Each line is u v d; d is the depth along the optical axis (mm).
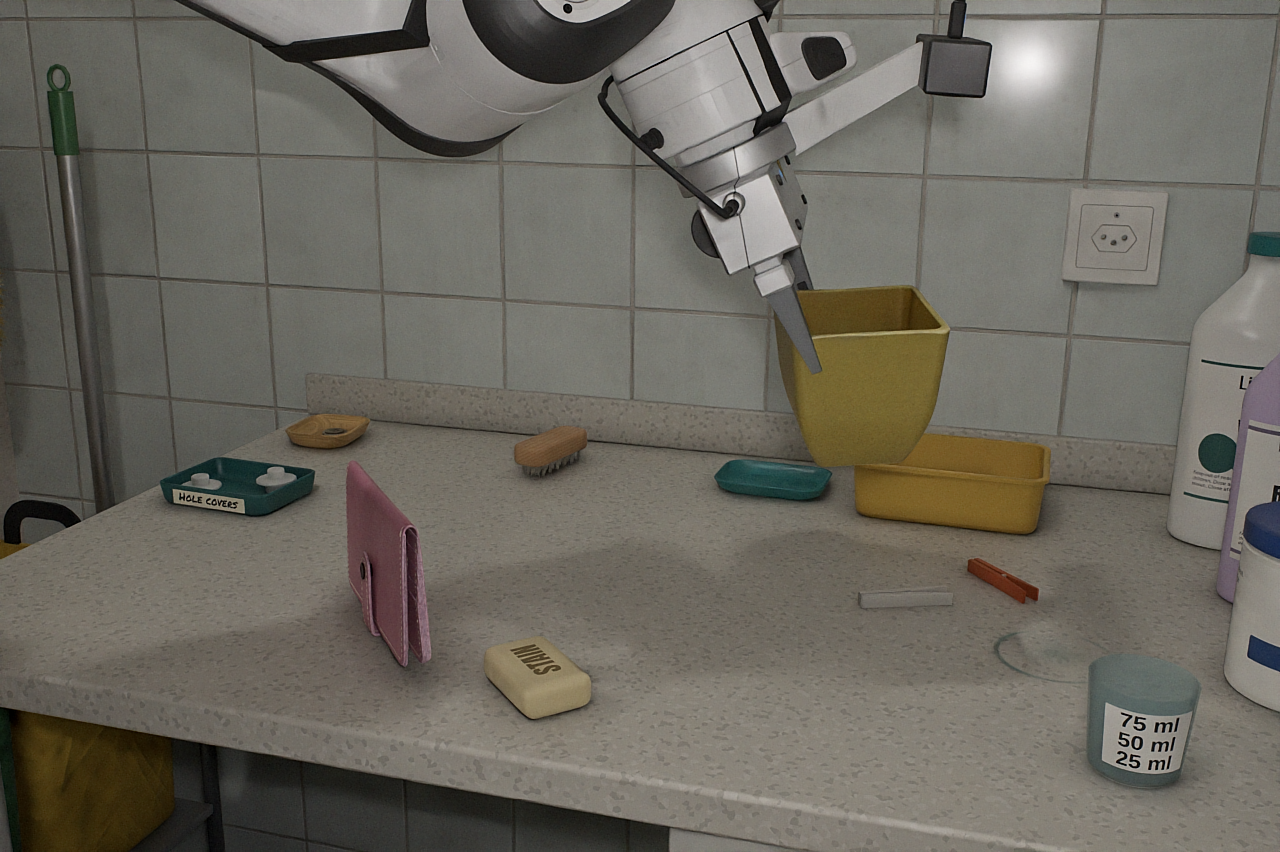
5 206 1538
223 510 1143
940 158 1212
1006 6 1161
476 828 1577
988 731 774
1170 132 1149
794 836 698
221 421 1528
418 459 1310
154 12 1412
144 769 1358
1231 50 1118
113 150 1474
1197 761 742
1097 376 1223
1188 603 968
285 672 839
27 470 1635
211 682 824
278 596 962
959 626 923
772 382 1318
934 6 1179
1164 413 1214
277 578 996
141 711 811
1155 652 884
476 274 1382
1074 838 665
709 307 1316
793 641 895
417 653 834
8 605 939
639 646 884
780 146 662
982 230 1218
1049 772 728
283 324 1468
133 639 886
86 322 1449
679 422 1346
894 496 1131
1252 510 829
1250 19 1108
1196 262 1171
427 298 1407
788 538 1096
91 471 1605
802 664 860
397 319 1424
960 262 1232
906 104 1208
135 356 1540
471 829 1579
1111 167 1171
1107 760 716
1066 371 1230
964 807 692
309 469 1201
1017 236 1211
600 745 752
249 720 787
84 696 822
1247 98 1124
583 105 1299
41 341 1575
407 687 821
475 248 1375
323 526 1112
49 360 1579
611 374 1367
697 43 634
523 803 1547
